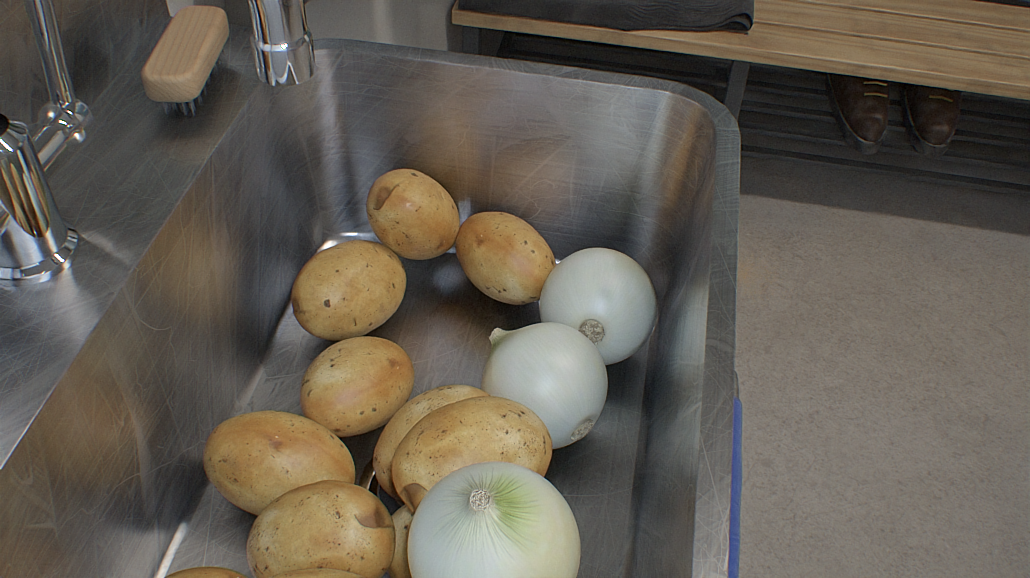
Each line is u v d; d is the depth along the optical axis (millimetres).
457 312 737
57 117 525
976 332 1704
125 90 642
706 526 421
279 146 695
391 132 728
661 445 580
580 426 608
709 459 447
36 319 492
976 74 1572
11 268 505
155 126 614
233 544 589
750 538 1392
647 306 659
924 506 1440
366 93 710
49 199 501
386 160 745
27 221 490
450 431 512
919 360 1652
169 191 569
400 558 537
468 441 508
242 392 669
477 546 428
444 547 434
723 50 1613
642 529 583
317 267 674
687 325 580
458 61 683
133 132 609
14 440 438
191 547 587
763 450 1505
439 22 1634
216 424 637
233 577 515
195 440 609
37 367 469
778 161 2044
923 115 1846
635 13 1636
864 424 1548
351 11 1157
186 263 578
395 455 521
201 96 640
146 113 624
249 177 652
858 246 1858
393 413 621
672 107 671
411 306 740
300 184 736
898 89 2047
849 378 1617
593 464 642
